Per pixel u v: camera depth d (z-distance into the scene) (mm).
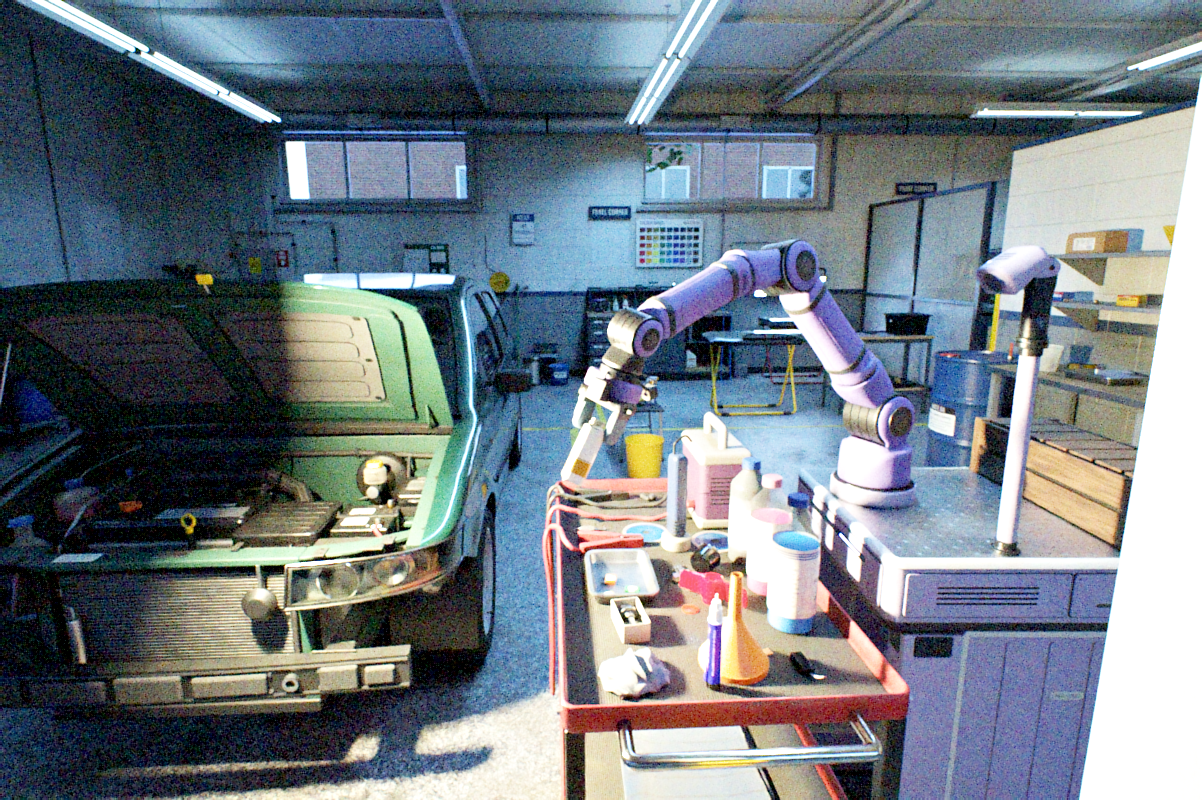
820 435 5603
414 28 5851
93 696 1614
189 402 2228
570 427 5931
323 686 1660
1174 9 5514
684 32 4696
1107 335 3755
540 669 2379
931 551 1231
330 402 2275
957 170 8439
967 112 8303
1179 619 259
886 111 8247
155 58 5204
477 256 8328
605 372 1093
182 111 7810
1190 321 253
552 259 8386
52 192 6228
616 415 1085
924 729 1259
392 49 6413
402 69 6909
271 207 8078
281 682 1660
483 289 4138
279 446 2426
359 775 1888
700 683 994
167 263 8075
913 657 1229
